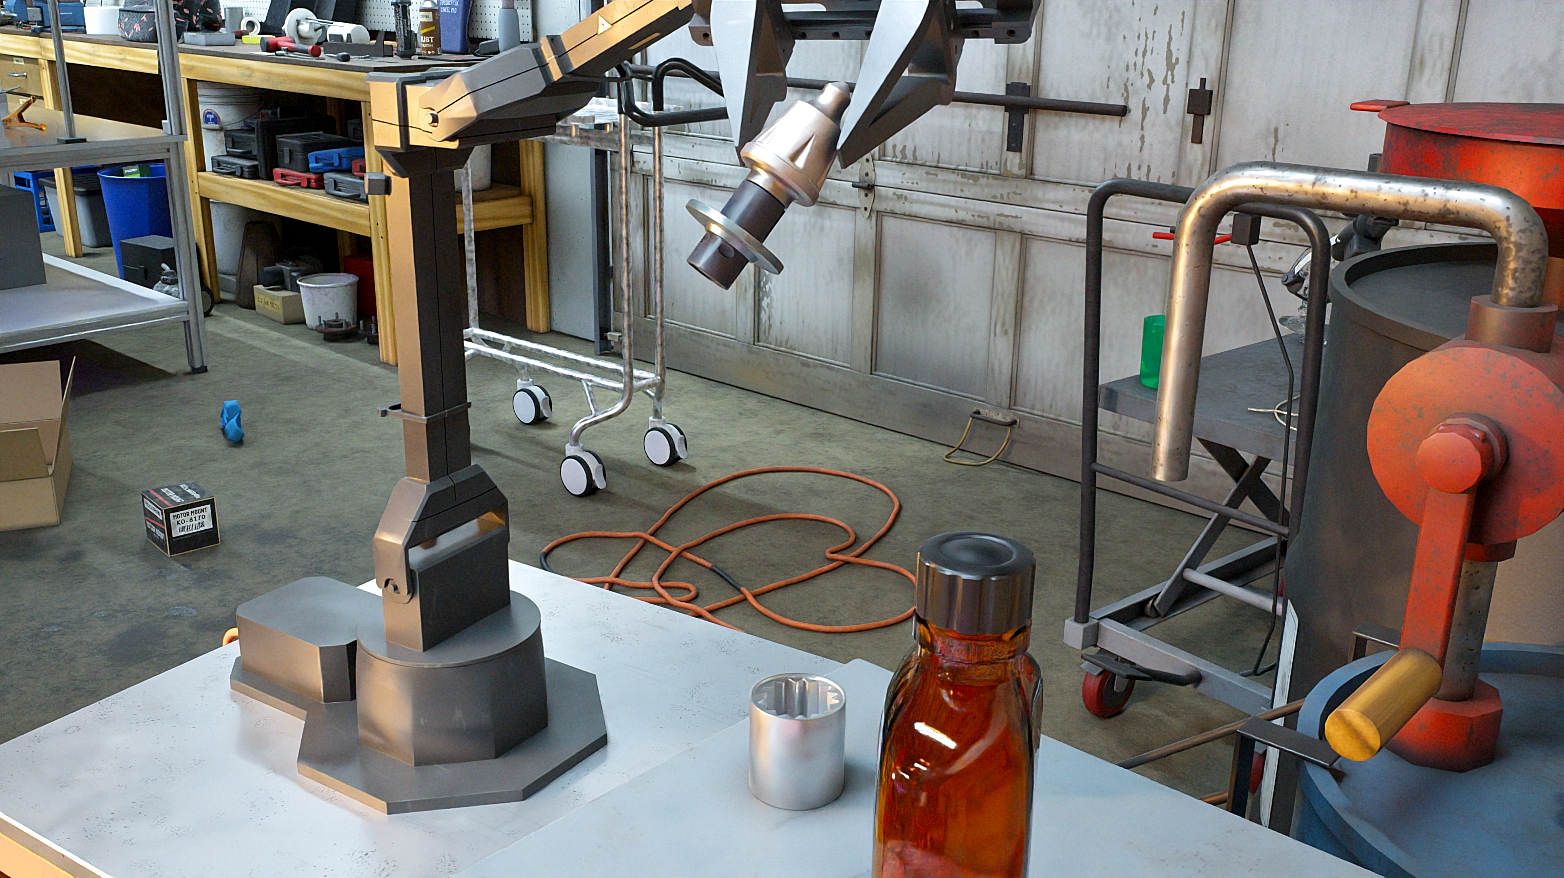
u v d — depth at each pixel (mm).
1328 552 1228
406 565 898
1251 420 2179
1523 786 817
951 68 572
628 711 1015
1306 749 817
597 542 3221
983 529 3325
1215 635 2812
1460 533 763
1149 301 3390
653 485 3575
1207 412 2216
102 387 4319
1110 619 2454
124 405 4150
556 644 1112
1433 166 1153
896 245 3868
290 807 895
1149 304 3392
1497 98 2781
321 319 4983
